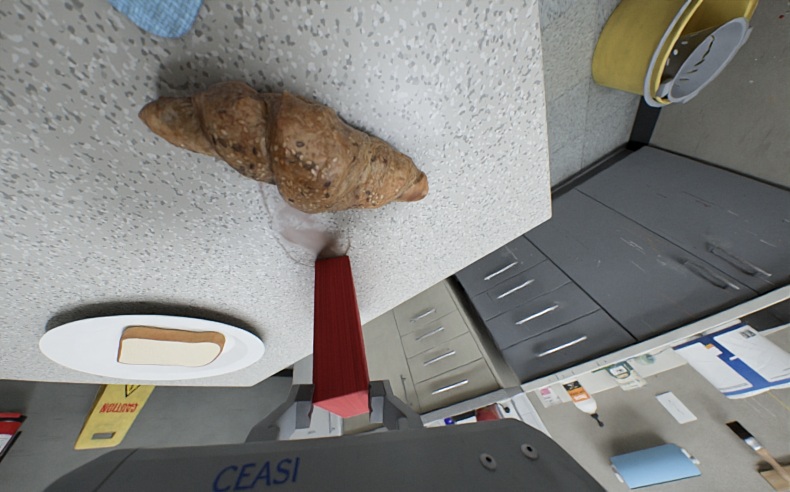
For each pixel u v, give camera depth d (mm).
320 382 129
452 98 130
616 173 1065
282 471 70
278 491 64
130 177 121
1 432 946
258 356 310
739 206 748
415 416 106
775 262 639
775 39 548
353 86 114
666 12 564
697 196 835
